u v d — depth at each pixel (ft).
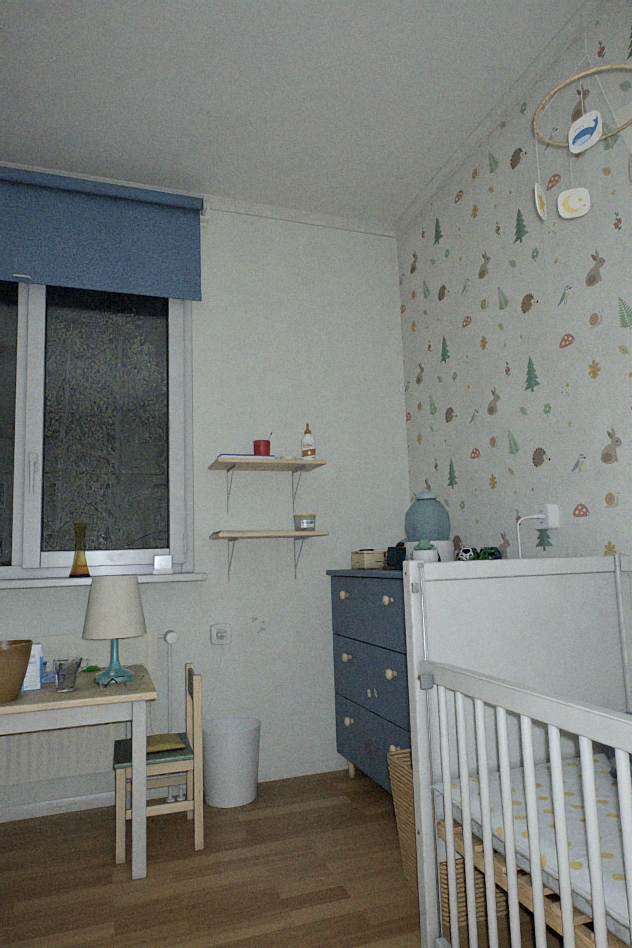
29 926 5.085
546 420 6.581
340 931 4.877
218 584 8.354
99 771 7.415
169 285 8.331
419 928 4.882
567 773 4.649
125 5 5.805
